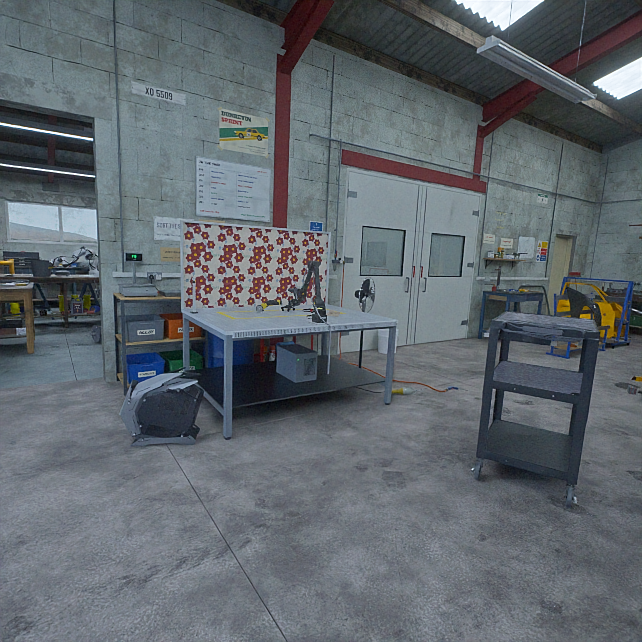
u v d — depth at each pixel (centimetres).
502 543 207.7
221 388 351.8
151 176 419.0
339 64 520.0
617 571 192.0
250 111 465.6
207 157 447.0
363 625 157.9
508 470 281.4
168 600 165.3
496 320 257.0
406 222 628.1
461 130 664.3
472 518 226.9
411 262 647.8
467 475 272.4
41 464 262.5
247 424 337.5
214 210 459.0
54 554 187.0
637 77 671.2
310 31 431.4
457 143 664.0
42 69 357.1
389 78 567.3
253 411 365.7
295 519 219.3
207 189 451.0
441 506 236.7
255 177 479.7
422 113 611.4
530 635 156.8
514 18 516.3
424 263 664.8
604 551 205.2
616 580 186.4
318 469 271.6
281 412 366.3
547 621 163.3
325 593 172.1
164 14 402.4
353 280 587.9
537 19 521.8
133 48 392.5
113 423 328.0
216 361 435.7
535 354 650.4
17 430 308.4
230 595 169.0
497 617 164.2
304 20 427.8
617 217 916.9
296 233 448.5
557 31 545.8
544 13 513.5
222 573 180.3
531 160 786.0
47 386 406.1
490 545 205.8
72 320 764.6
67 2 359.4
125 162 403.8
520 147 760.0
